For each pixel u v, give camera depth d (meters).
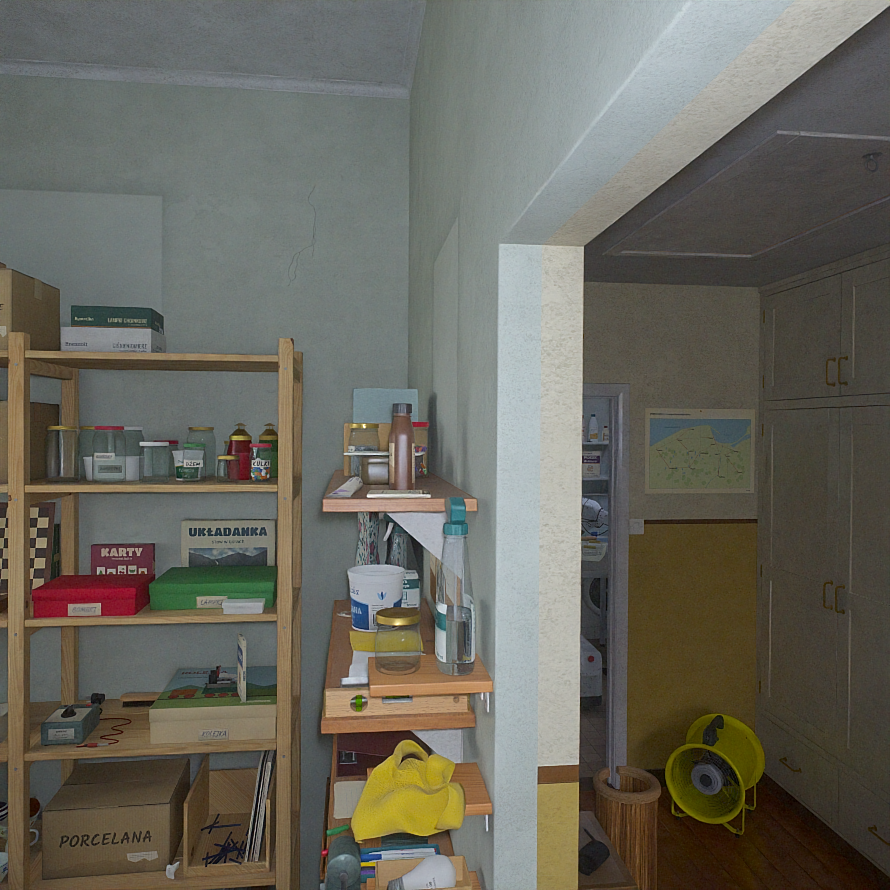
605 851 1.926
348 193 2.601
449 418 1.493
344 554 2.613
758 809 3.585
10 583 2.064
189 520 2.496
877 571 2.992
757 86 0.536
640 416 3.783
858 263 3.102
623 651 3.770
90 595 2.111
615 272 3.513
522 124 0.858
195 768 2.559
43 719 2.322
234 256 2.555
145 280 2.520
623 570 3.766
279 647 2.156
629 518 3.782
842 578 3.192
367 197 2.609
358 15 2.158
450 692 1.009
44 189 2.477
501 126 0.981
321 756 2.611
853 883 3.003
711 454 3.830
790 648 3.582
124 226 2.510
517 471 1.002
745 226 2.702
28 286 2.209
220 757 2.569
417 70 2.305
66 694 2.445
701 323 3.818
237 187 2.554
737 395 3.846
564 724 1.014
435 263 1.765
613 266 3.384
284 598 2.157
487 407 1.071
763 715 3.799
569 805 1.016
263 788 2.201
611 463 3.813
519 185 0.872
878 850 2.965
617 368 3.765
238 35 2.273
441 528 1.281
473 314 1.201
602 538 6.725
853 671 3.132
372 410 1.696
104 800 2.201
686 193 2.332
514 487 1.002
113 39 2.301
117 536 2.518
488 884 1.042
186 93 2.530
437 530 1.281
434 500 1.140
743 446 3.851
